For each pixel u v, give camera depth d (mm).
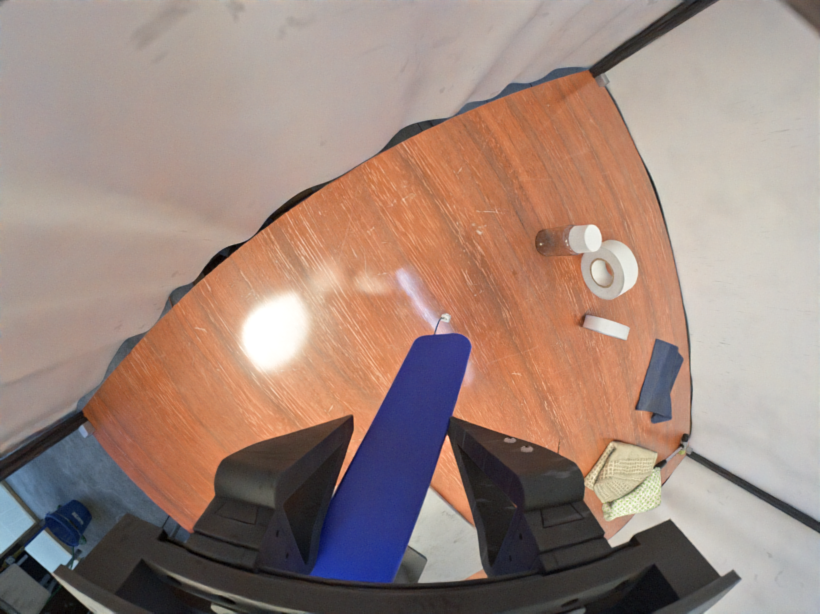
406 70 158
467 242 333
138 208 104
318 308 310
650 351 447
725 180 256
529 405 392
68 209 66
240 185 182
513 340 367
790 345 235
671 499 536
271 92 110
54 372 149
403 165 304
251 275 289
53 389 159
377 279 319
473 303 347
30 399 126
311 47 91
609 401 437
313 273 303
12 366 79
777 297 238
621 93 329
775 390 277
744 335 333
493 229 338
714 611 219
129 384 268
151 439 283
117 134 63
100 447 969
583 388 413
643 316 426
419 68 175
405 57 139
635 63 265
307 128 163
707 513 420
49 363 118
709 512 418
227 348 294
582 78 331
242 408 307
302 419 325
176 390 285
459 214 326
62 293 97
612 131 356
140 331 247
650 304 426
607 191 368
